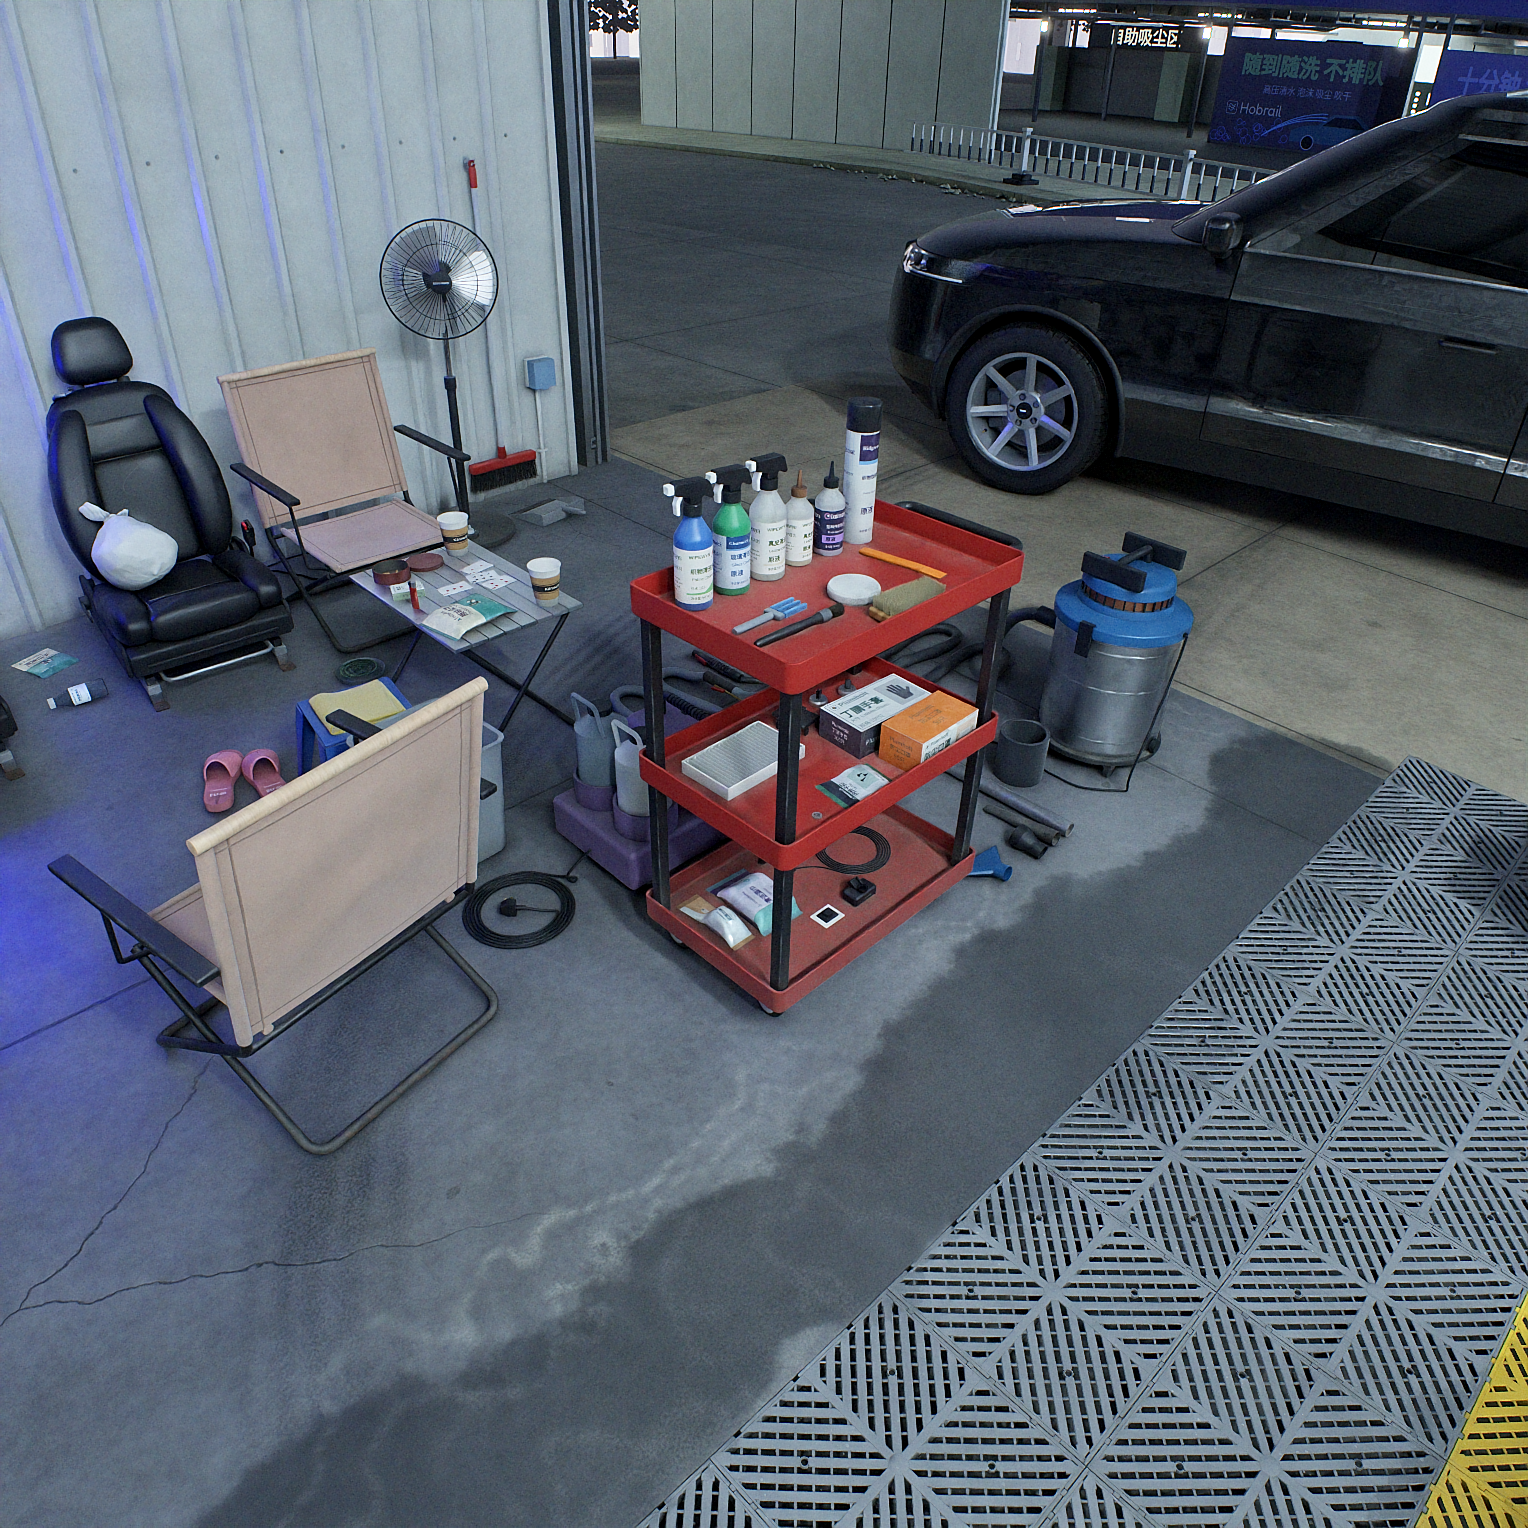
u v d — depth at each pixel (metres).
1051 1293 1.795
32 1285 1.752
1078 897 2.633
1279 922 2.566
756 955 2.290
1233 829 2.866
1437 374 3.762
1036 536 4.494
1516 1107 2.111
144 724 3.199
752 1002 2.336
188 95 3.310
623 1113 2.090
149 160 3.323
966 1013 2.318
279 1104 2.084
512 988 2.355
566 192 4.433
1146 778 3.056
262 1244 1.837
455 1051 2.207
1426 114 3.741
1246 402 4.183
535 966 2.412
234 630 3.320
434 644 3.633
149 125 3.279
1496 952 2.484
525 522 4.521
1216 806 2.951
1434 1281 1.805
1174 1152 2.030
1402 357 3.796
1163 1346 1.718
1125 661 2.854
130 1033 2.218
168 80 3.260
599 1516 1.502
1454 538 4.617
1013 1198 1.949
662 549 4.309
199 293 3.600
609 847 2.540
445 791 1.923
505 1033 2.250
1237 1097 2.174
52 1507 1.472
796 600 1.990
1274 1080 2.173
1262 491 5.022
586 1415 1.620
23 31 2.948
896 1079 2.170
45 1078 2.113
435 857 2.001
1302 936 2.527
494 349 4.468
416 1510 1.499
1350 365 3.911
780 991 2.141
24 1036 2.200
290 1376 1.651
